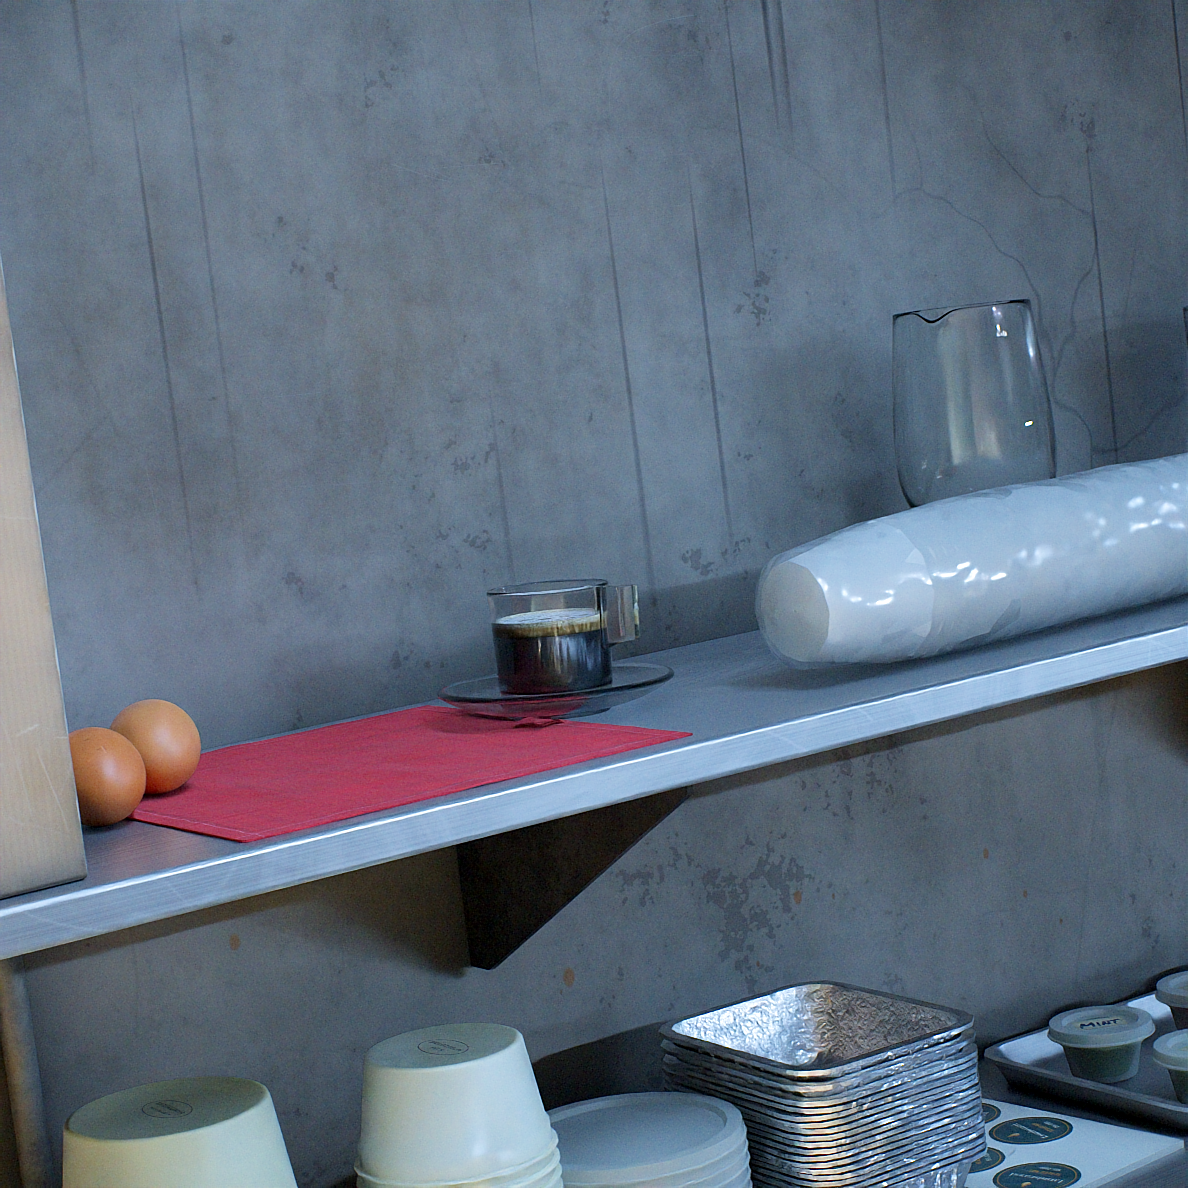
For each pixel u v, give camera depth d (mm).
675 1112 1391
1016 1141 1530
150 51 1361
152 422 1366
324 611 1427
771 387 1600
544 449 1506
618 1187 1327
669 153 1552
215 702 1391
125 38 1353
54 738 1066
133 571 1362
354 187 1432
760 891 1604
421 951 1467
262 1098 1209
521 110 1492
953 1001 1697
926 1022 1438
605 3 1524
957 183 1683
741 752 1248
